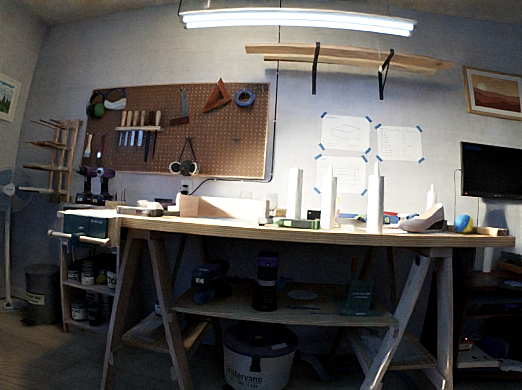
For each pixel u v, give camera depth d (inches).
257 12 48.14
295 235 33.31
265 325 44.29
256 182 64.39
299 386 46.32
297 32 65.76
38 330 54.05
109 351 36.41
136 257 39.72
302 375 50.39
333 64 64.23
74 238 31.71
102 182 60.91
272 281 38.48
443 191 59.42
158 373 47.33
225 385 42.63
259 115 64.37
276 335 43.57
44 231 70.12
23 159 72.71
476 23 60.48
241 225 35.74
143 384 42.81
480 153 55.62
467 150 56.08
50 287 59.34
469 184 55.58
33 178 71.72
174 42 69.27
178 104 66.75
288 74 65.26
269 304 40.69
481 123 59.06
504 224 56.77
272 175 64.10
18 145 73.38
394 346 32.17
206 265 41.73
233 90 65.46
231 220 43.56
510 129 57.93
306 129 63.94
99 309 57.54
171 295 38.80
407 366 34.84
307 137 63.80
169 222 35.09
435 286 54.04
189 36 68.91
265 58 62.55
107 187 62.19
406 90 61.86
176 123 65.64
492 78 58.53
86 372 42.86
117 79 70.41
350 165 62.29
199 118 65.90
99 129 68.87
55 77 73.38
